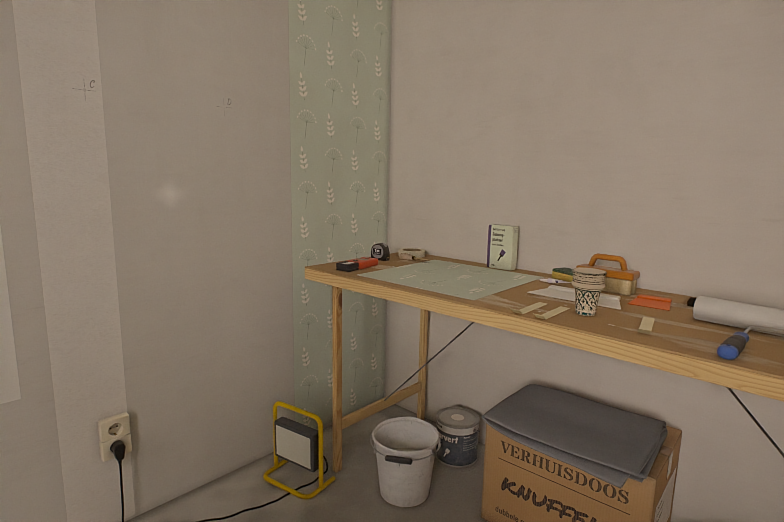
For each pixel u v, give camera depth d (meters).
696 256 1.410
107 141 1.347
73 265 1.325
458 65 1.884
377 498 1.653
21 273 1.242
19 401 1.275
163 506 1.593
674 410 1.496
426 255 2.041
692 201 1.401
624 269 1.416
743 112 1.298
